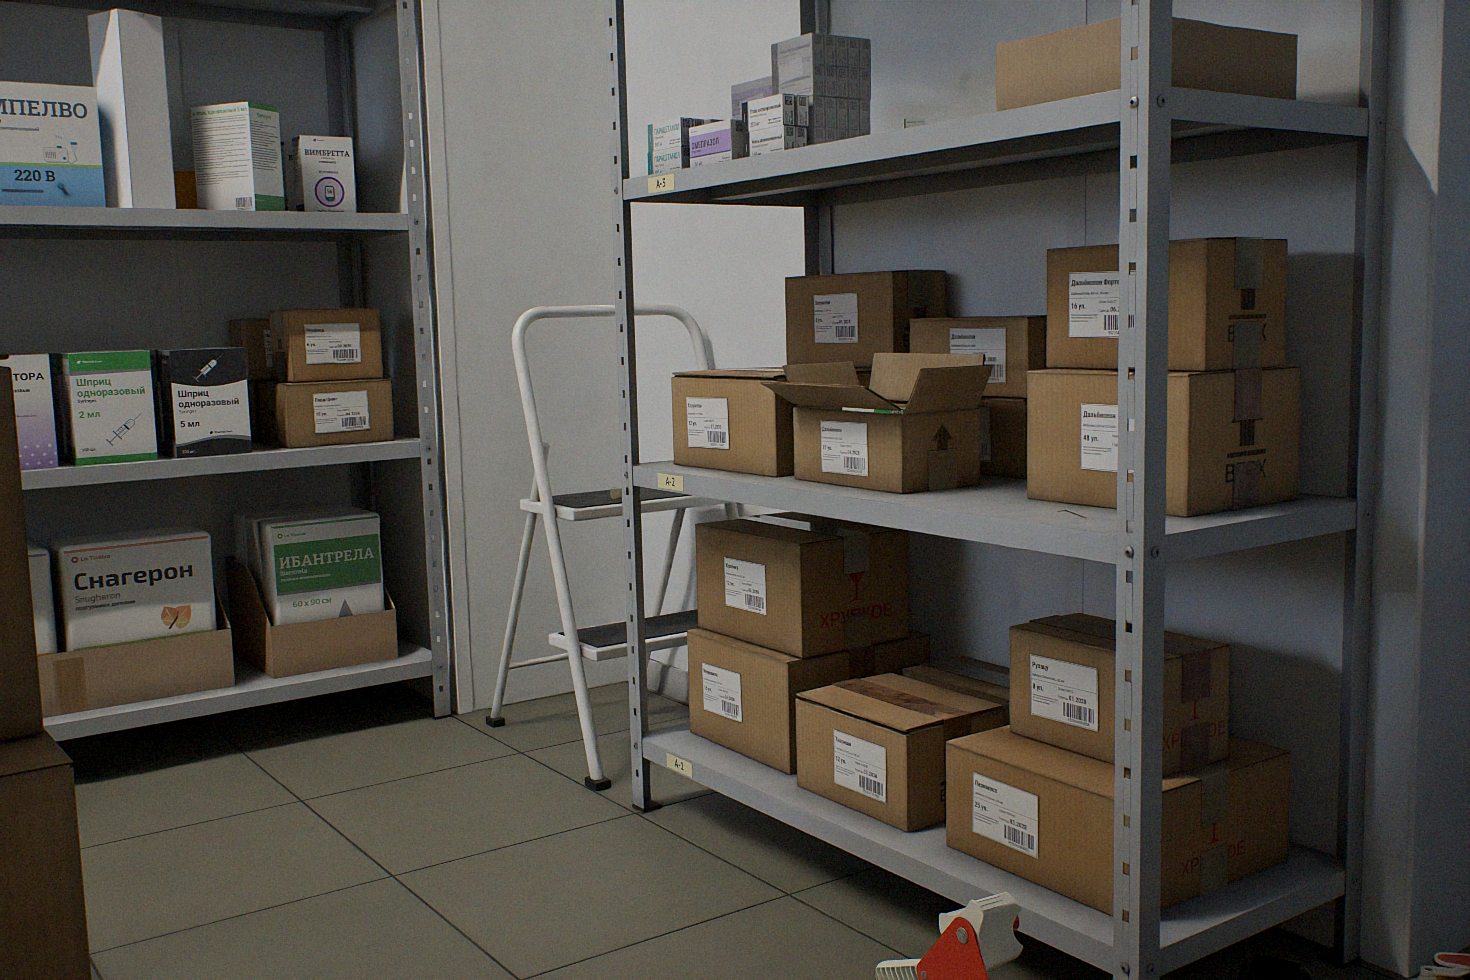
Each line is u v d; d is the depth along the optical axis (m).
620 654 2.369
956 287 2.116
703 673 2.182
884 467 1.765
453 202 2.703
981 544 2.123
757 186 2.125
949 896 1.651
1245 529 1.464
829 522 2.174
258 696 2.569
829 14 2.296
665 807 2.244
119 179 2.400
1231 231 1.720
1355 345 1.594
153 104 2.414
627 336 2.129
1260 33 1.505
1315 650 1.679
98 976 1.706
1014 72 1.540
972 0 2.035
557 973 1.684
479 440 2.778
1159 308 1.350
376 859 2.057
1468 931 1.688
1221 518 1.484
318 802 2.309
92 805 2.322
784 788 1.960
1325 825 1.690
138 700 2.502
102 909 1.904
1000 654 2.112
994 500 1.667
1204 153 1.731
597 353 2.913
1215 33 1.462
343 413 2.666
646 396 2.875
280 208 2.567
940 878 1.661
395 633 2.774
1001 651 2.110
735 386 2.012
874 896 1.882
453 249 2.712
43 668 2.408
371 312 2.695
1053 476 1.635
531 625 2.881
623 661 3.016
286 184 2.726
